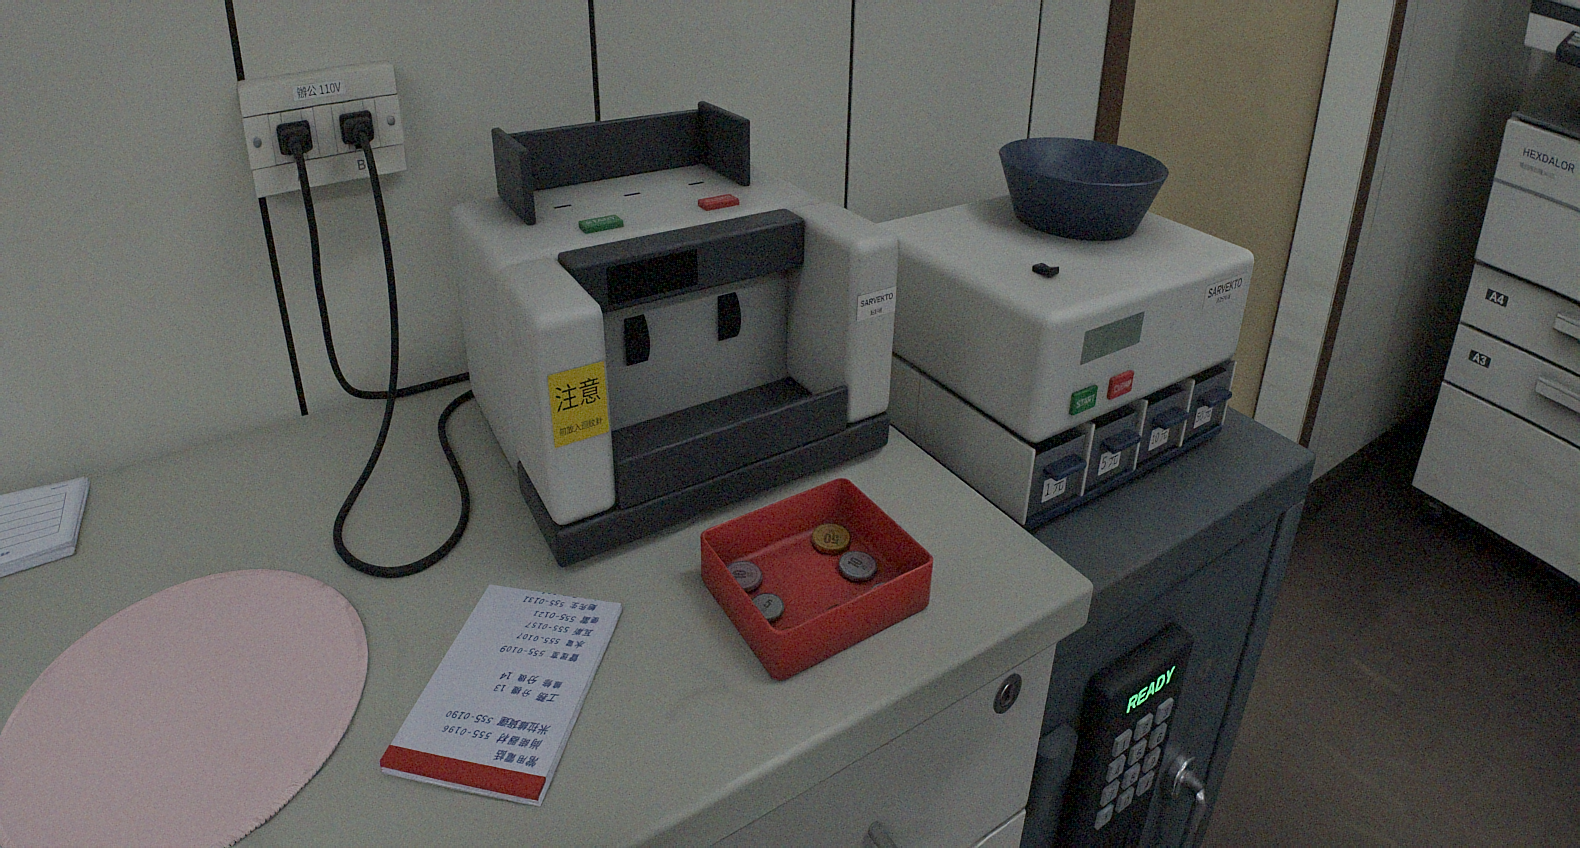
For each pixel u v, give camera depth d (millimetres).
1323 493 2099
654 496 568
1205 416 844
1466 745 1460
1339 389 1956
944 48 985
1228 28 1893
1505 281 1723
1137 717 754
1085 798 759
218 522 596
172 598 522
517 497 627
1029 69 1068
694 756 438
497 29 721
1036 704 604
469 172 748
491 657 484
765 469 613
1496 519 1824
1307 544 1977
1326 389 1910
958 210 879
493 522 601
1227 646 889
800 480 647
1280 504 834
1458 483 1893
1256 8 1821
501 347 583
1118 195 769
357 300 732
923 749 543
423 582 548
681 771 430
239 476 646
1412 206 1878
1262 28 1819
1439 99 1792
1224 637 875
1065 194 780
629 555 572
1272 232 1895
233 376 695
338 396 750
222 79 620
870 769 518
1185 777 909
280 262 688
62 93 562
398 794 415
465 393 744
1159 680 752
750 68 861
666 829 407
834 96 926
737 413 664
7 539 555
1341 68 1662
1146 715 764
